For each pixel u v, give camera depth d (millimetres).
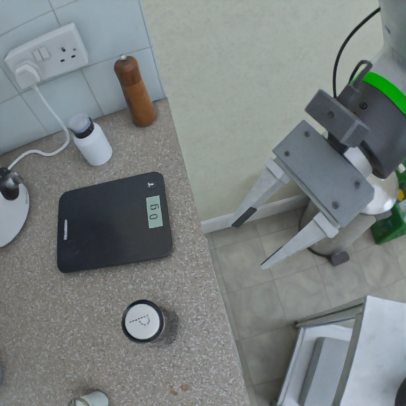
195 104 708
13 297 480
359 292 1253
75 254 489
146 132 615
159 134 609
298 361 1029
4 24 363
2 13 342
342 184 261
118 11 430
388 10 161
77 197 540
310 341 1058
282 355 1175
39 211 557
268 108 780
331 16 522
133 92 532
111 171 580
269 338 1216
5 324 456
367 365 492
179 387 397
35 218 551
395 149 233
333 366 916
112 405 388
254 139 897
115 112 654
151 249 482
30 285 489
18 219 519
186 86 648
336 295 1263
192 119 755
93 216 519
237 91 698
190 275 475
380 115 227
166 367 413
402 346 494
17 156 635
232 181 1101
